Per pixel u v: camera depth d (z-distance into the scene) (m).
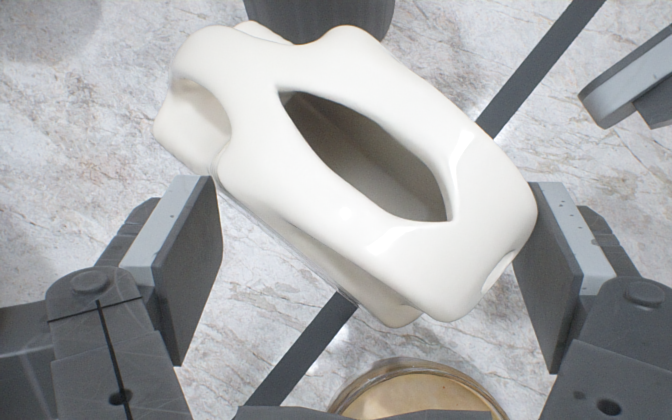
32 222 0.352
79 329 0.083
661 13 0.377
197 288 0.119
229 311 0.348
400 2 0.374
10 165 0.356
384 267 0.106
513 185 0.109
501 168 0.108
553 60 0.372
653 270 0.357
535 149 0.364
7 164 0.356
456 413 0.074
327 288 0.351
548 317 0.111
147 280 0.099
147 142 0.359
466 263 0.109
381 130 0.157
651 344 0.082
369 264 0.106
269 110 0.113
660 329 0.085
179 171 0.358
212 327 0.346
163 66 0.366
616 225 0.360
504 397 0.345
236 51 0.121
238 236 0.353
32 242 0.350
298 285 0.351
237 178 0.114
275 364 0.344
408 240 0.106
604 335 0.084
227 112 0.120
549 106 0.368
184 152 0.153
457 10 0.375
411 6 0.374
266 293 0.349
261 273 0.351
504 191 0.109
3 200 0.353
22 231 0.351
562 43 0.373
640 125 0.368
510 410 0.344
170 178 0.357
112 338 0.082
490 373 0.347
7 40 0.365
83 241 0.351
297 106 0.187
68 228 0.352
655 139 0.367
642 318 0.087
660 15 0.377
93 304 0.088
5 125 0.359
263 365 0.344
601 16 0.376
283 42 0.156
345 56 0.114
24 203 0.353
